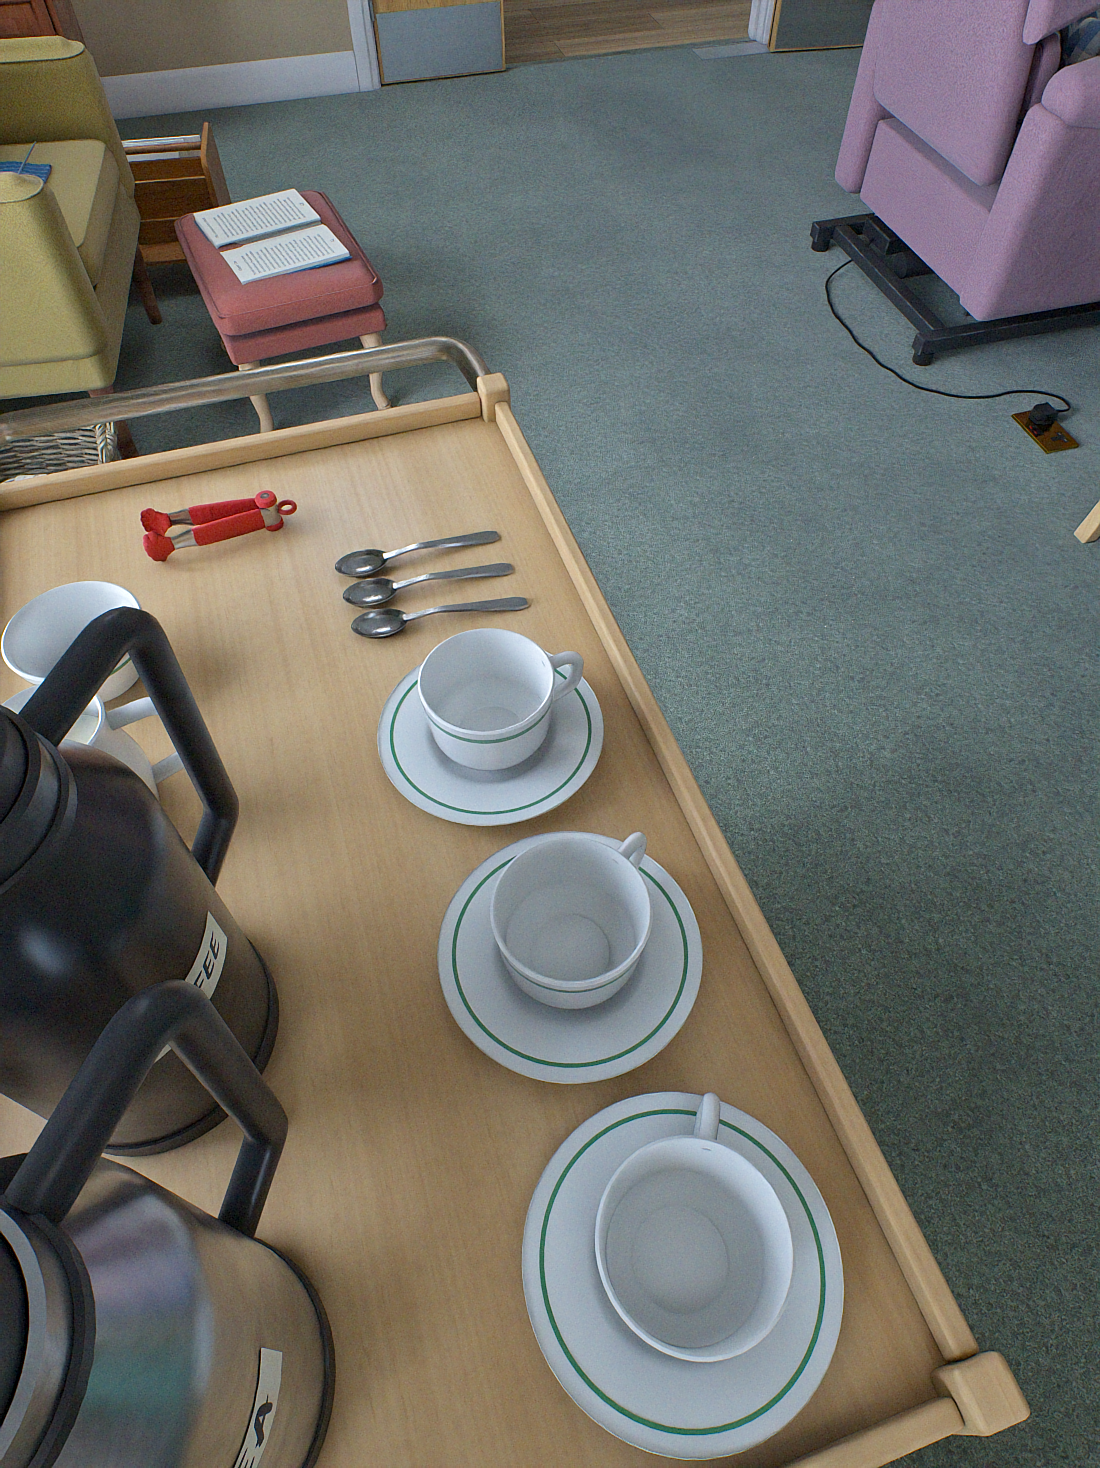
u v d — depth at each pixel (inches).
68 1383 9.14
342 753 24.48
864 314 97.26
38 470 82.49
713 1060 19.83
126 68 121.81
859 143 96.96
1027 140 75.52
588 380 90.41
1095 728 65.93
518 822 23.26
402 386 89.84
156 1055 11.14
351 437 31.88
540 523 29.69
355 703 25.45
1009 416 87.07
